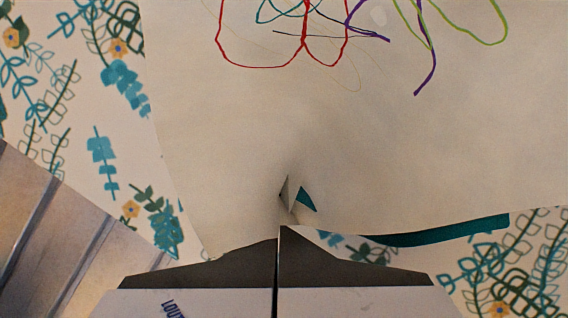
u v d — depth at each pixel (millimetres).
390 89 201
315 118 155
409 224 189
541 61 226
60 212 287
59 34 264
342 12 218
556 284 254
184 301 73
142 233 281
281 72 176
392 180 185
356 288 76
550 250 251
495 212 230
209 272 87
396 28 216
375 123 186
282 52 194
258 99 154
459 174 222
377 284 82
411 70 215
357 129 175
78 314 300
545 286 255
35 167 283
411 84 213
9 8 265
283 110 148
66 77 268
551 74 228
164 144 133
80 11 259
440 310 70
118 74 264
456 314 68
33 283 300
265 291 76
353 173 164
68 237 290
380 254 264
